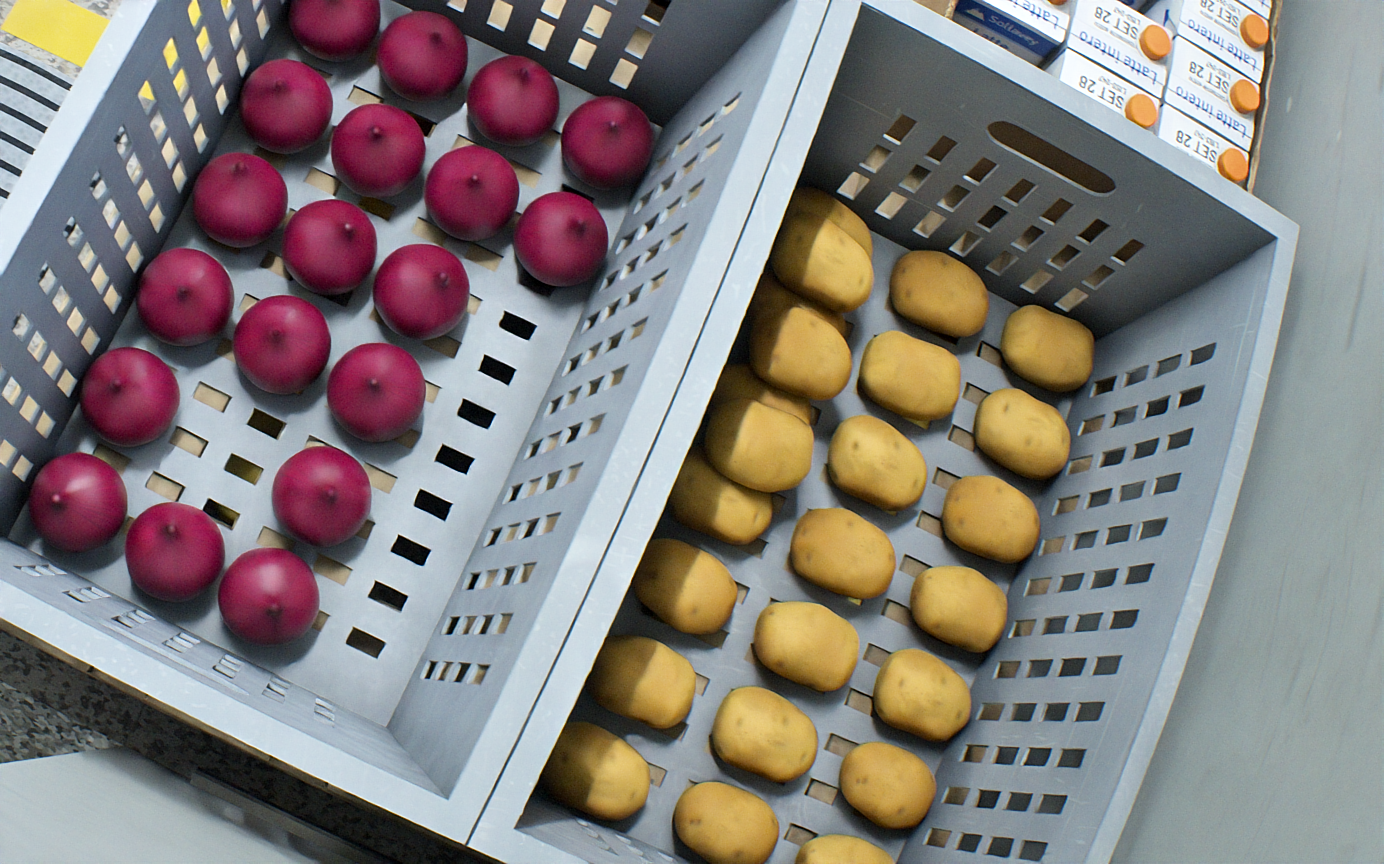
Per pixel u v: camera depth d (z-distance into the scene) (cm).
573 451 100.8
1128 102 108.3
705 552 111.0
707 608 108.6
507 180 117.4
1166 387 103.8
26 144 138.1
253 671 106.1
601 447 94.7
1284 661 77.8
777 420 109.3
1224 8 111.9
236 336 114.9
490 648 95.1
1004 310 120.0
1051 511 112.5
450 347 119.1
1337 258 92.6
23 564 102.6
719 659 111.7
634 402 92.8
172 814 79.1
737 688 109.1
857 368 118.4
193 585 108.7
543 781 106.6
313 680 111.2
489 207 116.7
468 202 116.4
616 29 116.5
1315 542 80.6
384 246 121.0
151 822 68.8
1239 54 110.5
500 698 87.3
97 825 56.8
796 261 113.1
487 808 85.4
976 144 106.6
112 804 68.3
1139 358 109.8
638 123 118.5
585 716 110.5
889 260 121.2
